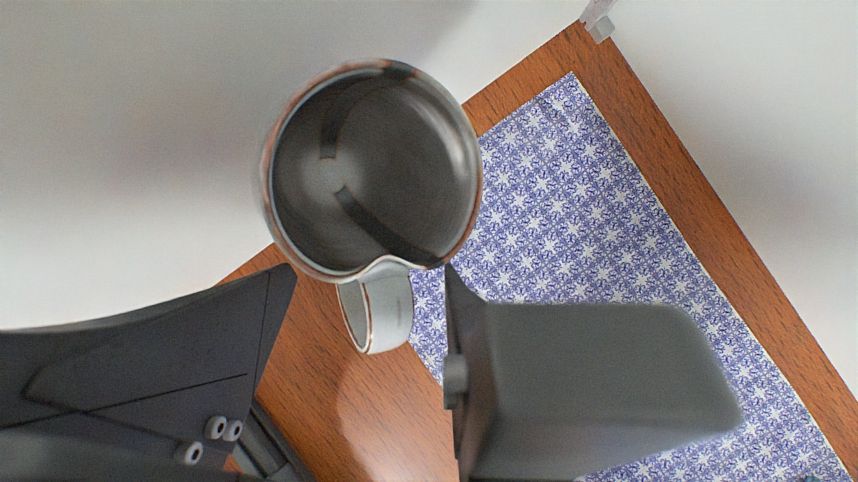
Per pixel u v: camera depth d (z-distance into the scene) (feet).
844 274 1.132
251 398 0.399
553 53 1.383
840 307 1.222
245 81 0.535
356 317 0.560
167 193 0.667
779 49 0.901
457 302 0.302
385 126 0.602
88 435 0.224
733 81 1.057
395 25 0.651
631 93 1.384
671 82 1.256
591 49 1.379
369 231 0.656
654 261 1.415
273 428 1.468
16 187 0.446
